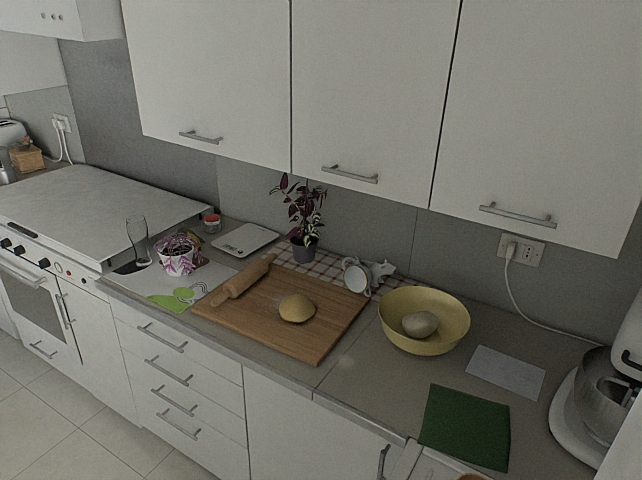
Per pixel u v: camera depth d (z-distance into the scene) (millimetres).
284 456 1389
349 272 1485
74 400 2148
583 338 1316
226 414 1474
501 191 961
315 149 1169
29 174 2291
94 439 1971
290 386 1164
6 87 1956
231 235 1765
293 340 1260
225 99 1260
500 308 1437
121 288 1479
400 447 1086
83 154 2342
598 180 856
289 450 1359
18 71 1977
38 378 2259
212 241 1721
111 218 1795
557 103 840
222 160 1824
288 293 1448
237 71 1199
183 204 1922
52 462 1873
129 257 1661
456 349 1271
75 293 1726
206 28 1195
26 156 2284
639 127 789
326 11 1003
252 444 1464
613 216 867
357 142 1096
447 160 995
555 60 814
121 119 2063
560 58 809
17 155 2248
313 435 1260
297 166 1222
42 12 1323
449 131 967
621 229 869
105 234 1684
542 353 1266
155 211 1858
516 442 1017
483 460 974
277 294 1442
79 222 1760
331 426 1198
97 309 1681
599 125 819
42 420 2048
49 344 2094
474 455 984
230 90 1238
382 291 1497
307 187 1559
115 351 1749
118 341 1698
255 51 1144
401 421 1058
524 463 973
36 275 1841
